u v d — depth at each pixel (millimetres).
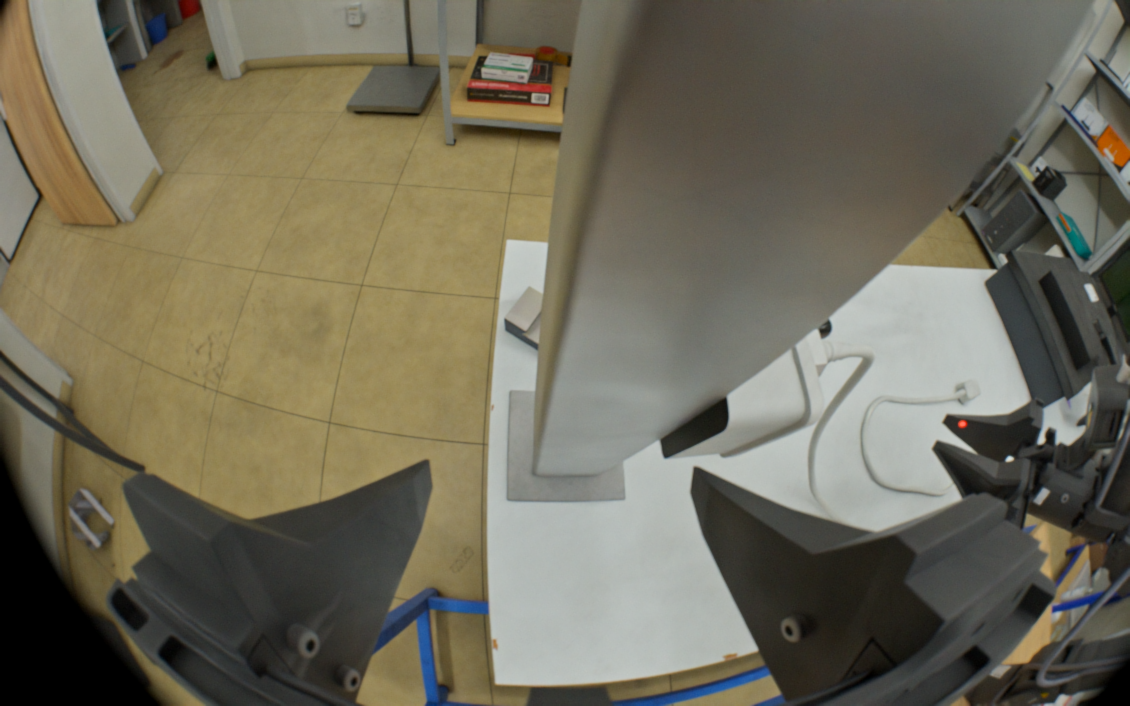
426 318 1118
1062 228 1421
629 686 576
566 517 255
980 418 216
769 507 77
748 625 64
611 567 235
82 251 674
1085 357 335
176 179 1108
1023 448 181
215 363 797
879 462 321
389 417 910
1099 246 1314
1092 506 92
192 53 1691
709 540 89
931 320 460
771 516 72
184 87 1466
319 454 781
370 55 1824
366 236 1235
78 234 690
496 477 262
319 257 1136
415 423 922
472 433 949
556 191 84
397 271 1188
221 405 734
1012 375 426
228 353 835
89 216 720
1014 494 138
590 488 268
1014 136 1825
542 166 1622
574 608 209
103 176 676
